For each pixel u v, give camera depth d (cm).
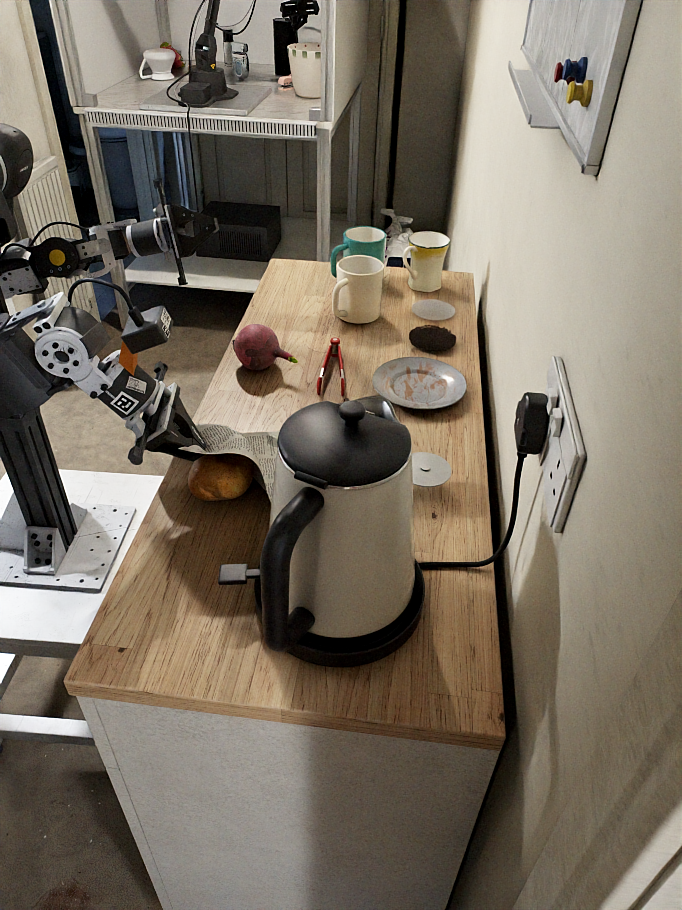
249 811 78.7
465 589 74.3
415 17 306.3
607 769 35.4
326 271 137.1
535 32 93.0
